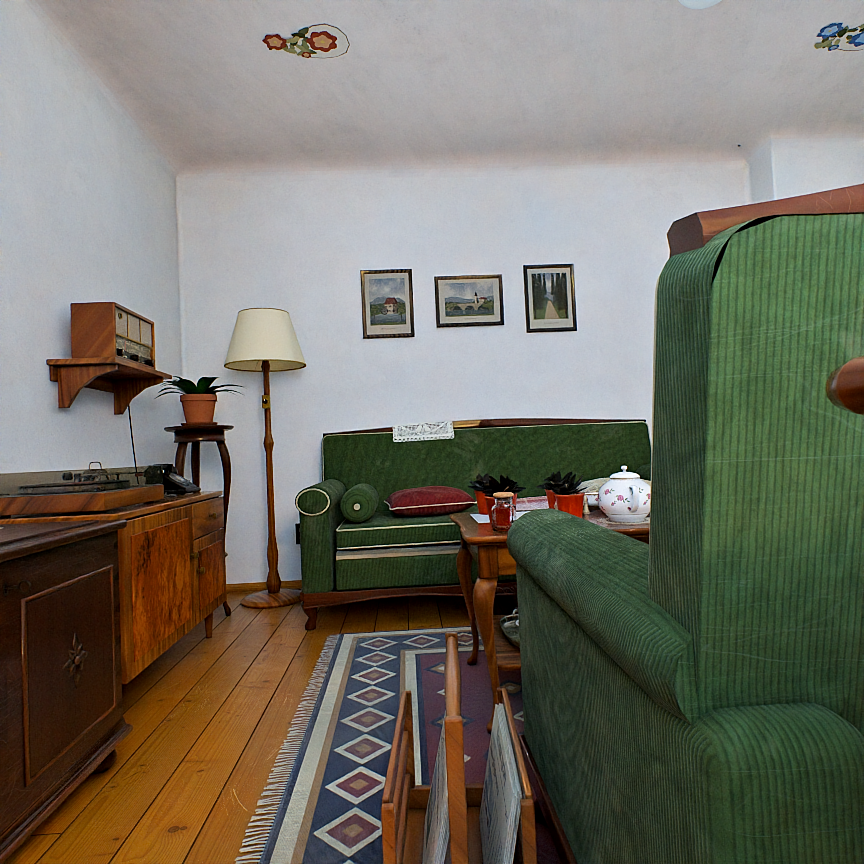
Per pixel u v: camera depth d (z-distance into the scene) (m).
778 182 3.374
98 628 1.432
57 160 2.245
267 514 3.427
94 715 1.397
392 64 2.629
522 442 3.310
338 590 2.579
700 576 0.466
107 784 1.421
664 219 3.595
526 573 1.119
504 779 0.894
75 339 2.198
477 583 1.575
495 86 2.823
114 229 2.677
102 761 1.467
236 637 2.534
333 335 3.482
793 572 0.470
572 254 3.562
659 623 0.526
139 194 2.955
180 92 2.759
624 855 0.640
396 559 2.591
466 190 3.548
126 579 1.694
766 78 2.859
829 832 0.432
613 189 3.588
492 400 3.508
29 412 2.010
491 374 3.514
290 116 2.996
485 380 3.511
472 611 2.067
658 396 0.528
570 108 3.036
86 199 2.445
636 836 0.602
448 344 3.509
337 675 2.027
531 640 1.093
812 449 0.455
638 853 0.598
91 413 2.410
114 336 2.206
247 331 3.044
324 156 3.410
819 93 3.007
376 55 2.564
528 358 3.527
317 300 3.485
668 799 0.520
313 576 2.578
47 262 2.152
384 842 0.775
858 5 2.393
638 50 2.607
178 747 1.587
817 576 0.472
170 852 1.164
